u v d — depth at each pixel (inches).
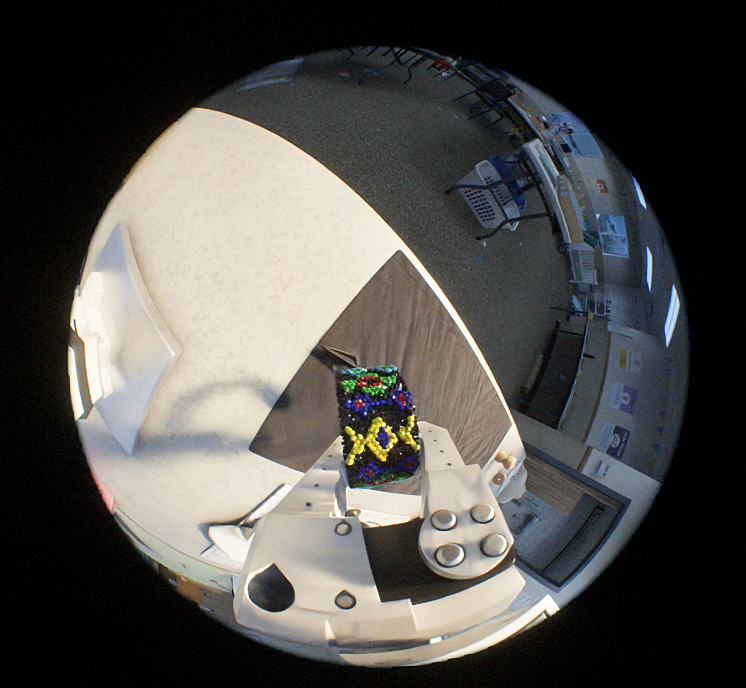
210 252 3.44
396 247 6.00
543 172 13.28
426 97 21.16
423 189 34.48
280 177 3.61
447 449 2.88
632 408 31.08
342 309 5.75
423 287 6.84
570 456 37.74
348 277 5.57
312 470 2.56
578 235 18.39
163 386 3.37
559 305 102.38
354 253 5.45
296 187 3.98
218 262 3.67
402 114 23.60
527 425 59.17
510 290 58.85
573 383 57.09
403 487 9.52
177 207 2.15
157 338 2.69
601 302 117.78
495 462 16.57
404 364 7.26
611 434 38.73
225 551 4.08
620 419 36.81
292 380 5.52
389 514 9.90
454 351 8.40
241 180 3.04
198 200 2.53
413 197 34.10
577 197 64.58
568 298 118.01
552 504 71.06
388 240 5.81
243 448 5.14
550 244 79.71
